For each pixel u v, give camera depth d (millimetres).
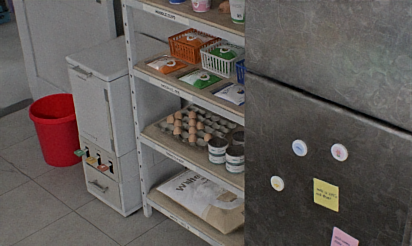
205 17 2216
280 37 1508
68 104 3548
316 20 1409
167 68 2551
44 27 3614
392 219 1481
